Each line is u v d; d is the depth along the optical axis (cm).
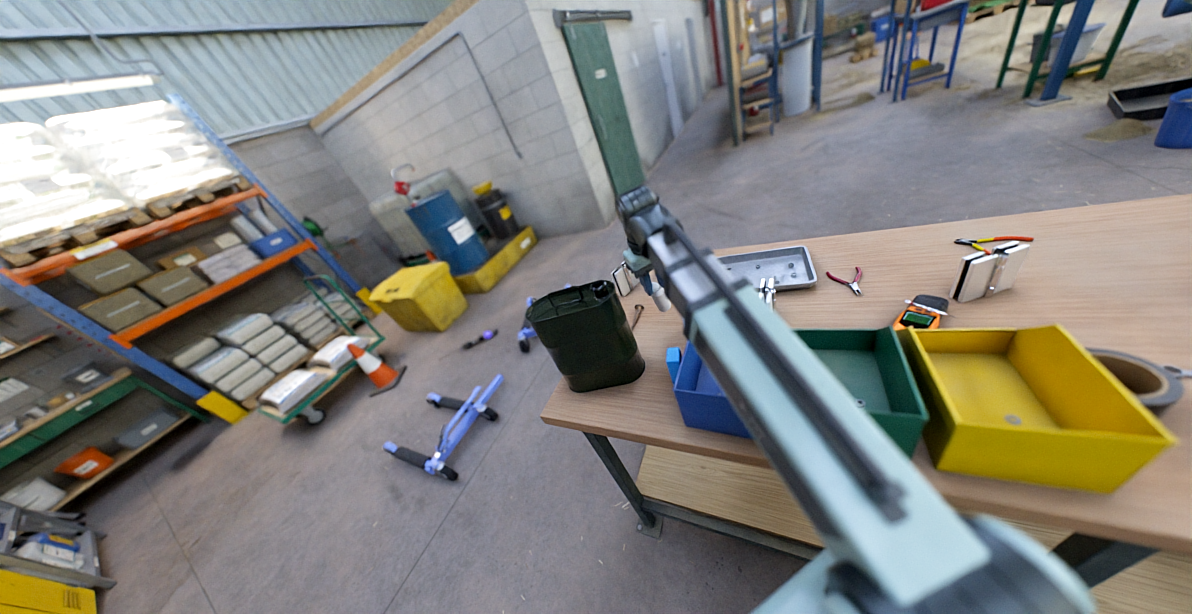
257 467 262.0
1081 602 24.6
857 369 62.8
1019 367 52.5
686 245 44.0
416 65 369.2
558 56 332.0
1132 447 34.6
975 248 76.2
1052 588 24.0
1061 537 77.5
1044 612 23.5
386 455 218.4
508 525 150.1
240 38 459.6
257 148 449.8
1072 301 59.1
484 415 204.1
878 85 488.1
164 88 400.9
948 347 58.4
